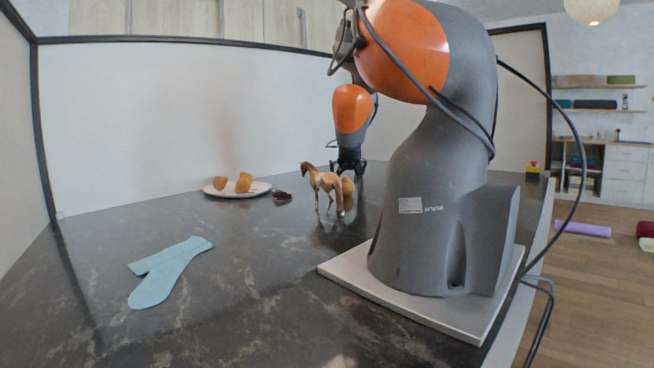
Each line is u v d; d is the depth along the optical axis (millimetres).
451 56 314
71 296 344
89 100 851
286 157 1579
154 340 282
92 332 272
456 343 268
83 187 867
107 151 930
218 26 1327
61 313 295
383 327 317
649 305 938
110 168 944
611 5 1390
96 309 324
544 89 1015
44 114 727
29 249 503
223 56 1247
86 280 403
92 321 294
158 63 1035
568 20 2836
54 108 753
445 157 351
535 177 1013
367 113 798
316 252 555
